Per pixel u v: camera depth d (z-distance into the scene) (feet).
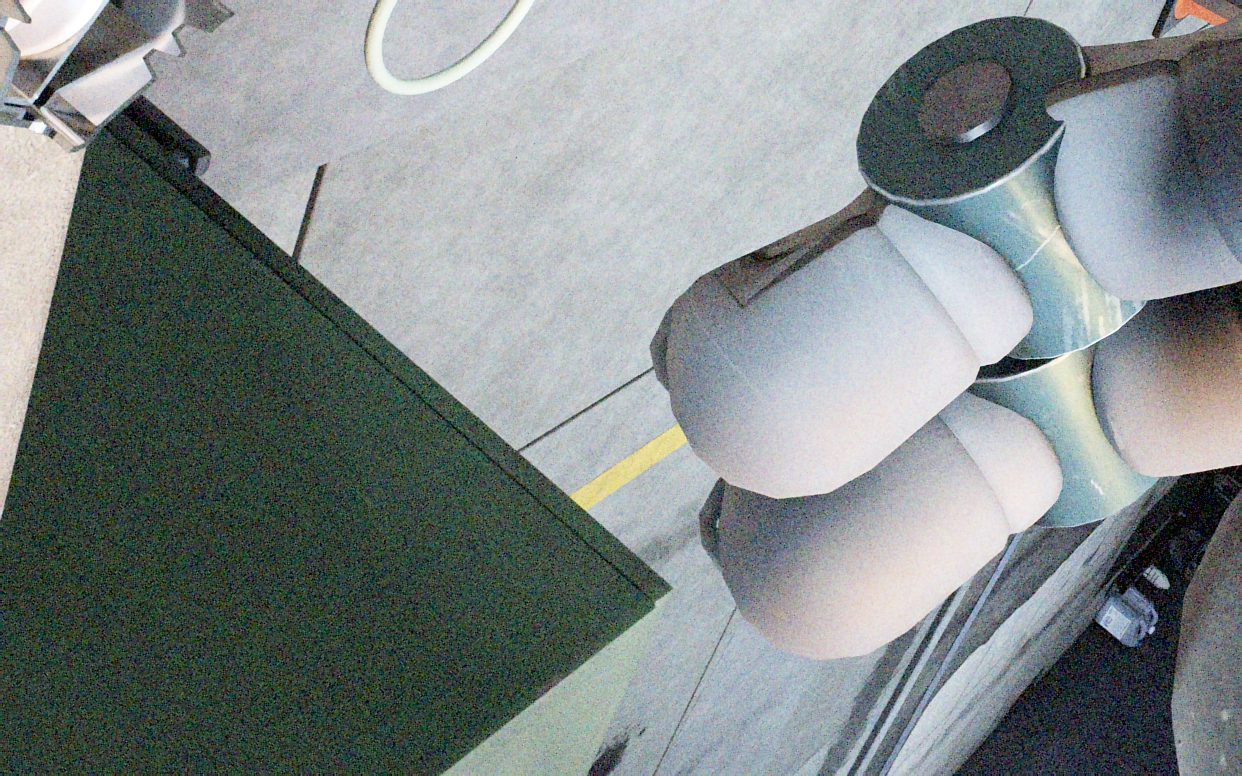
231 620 3.065
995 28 0.378
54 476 3.144
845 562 0.386
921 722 27.202
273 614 3.101
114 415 3.275
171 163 3.779
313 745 2.958
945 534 0.394
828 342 0.348
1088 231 0.351
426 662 3.140
